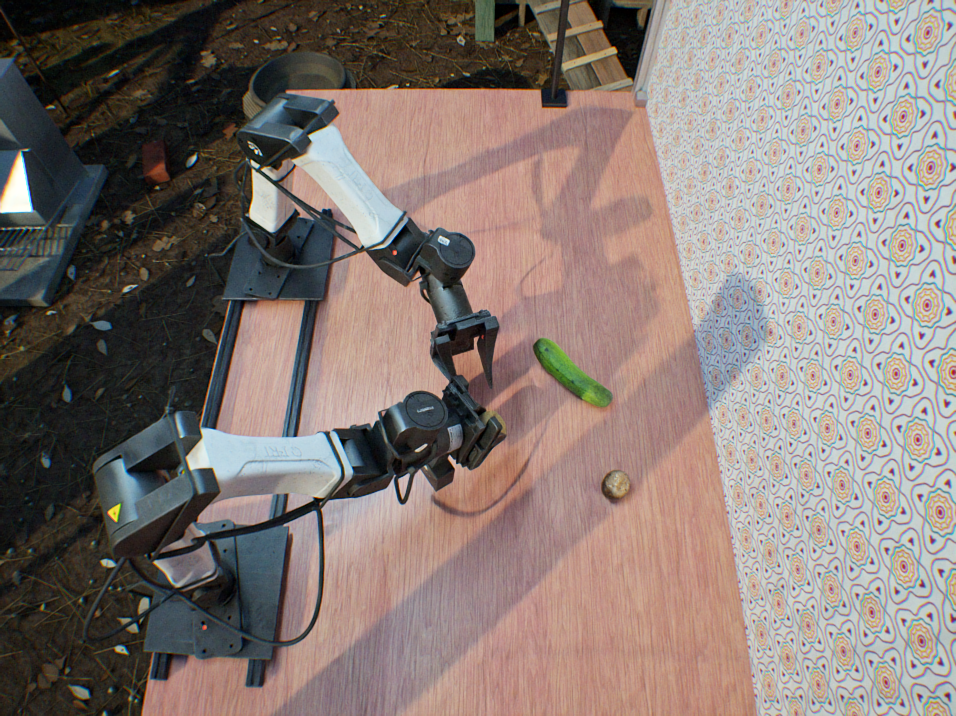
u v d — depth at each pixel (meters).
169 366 1.932
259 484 0.608
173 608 0.855
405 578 0.907
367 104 1.444
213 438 0.571
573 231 1.245
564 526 0.947
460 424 0.807
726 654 0.849
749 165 0.883
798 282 0.745
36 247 2.119
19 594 1.565
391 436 0.708
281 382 1.072
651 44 1.330
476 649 0.857
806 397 0.723
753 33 0.852
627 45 2.796
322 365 1.089
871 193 0.591
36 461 1.764
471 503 0.966
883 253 0.574
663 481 0.983
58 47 2.825
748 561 0.870
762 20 0.820
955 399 0.474
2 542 1.637
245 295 1.133
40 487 1.717
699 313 1.099
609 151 1.364
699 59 1.077
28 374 1.916
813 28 0.687
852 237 0.627
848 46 0.618
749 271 0.889
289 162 0.888
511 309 1.150
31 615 1.539
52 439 1.802
